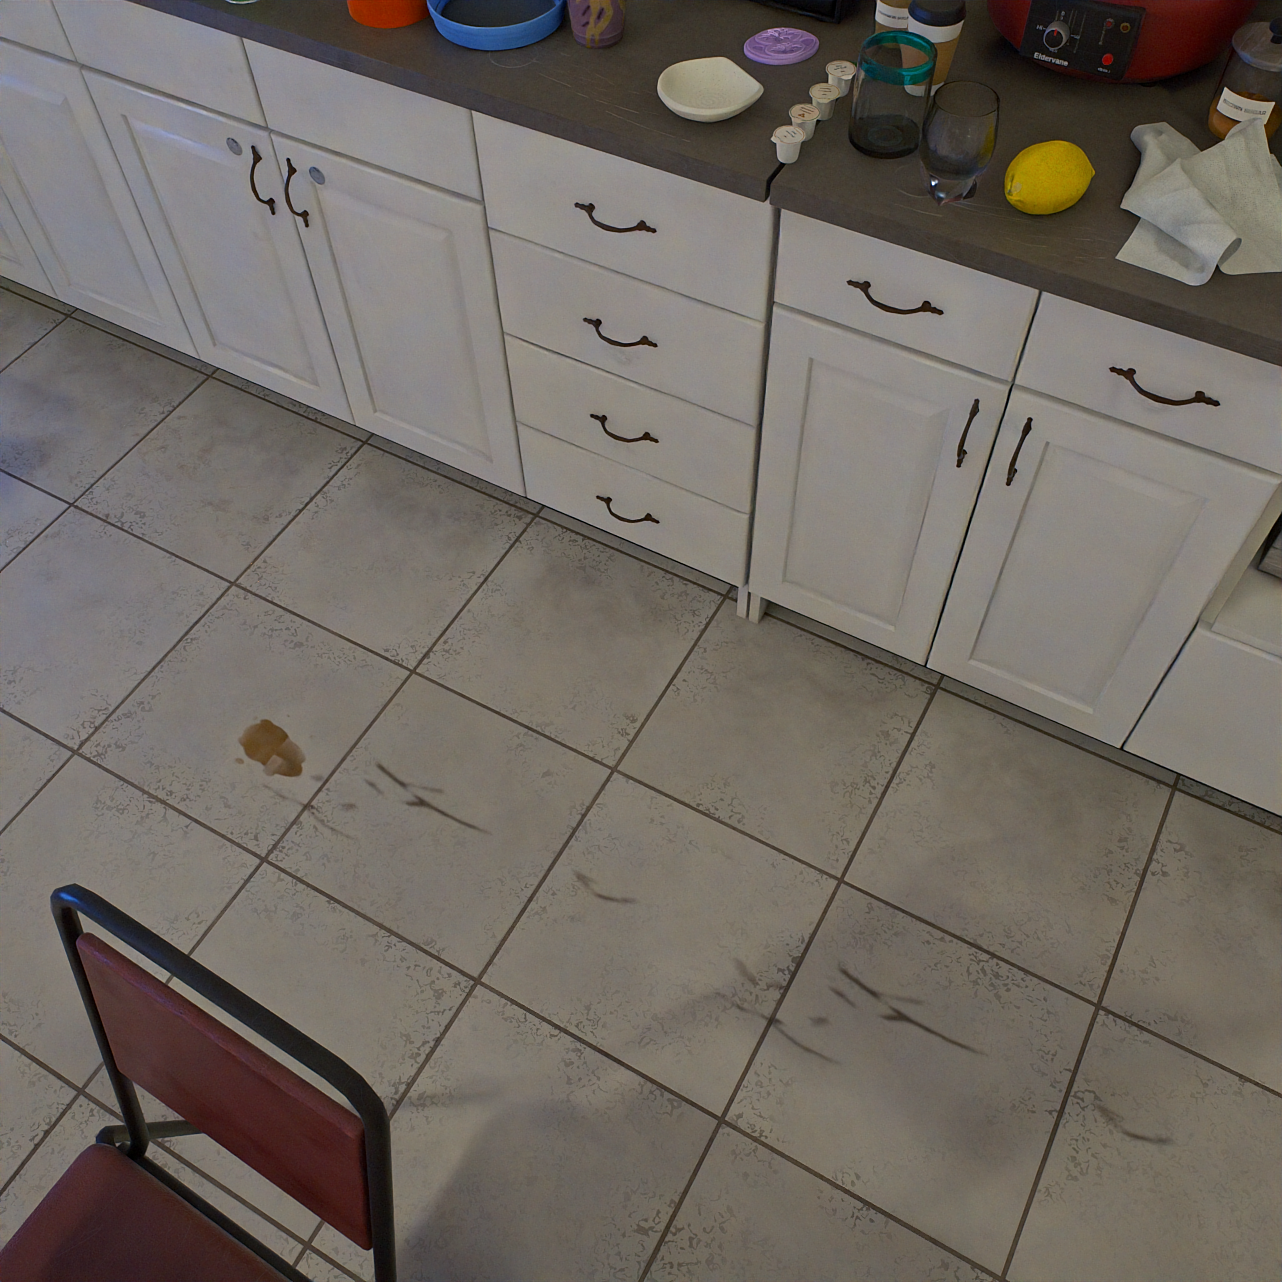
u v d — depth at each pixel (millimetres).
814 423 1678
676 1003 1762
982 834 1905
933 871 1871
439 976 1792
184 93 1828
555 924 1835
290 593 2205
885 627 1933
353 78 1630
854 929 1821
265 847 1918
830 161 1400
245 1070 971
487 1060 1722
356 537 2278
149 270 2251
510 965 1800
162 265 2216
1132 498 1494
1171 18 1352
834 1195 1611
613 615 2162
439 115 1601
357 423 2281
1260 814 1915
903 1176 1623
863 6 1593
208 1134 1120
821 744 2003
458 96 1519
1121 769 1966
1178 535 1506
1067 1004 1750
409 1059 1724
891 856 1887
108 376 2542
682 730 2024
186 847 1920
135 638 2155
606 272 1662
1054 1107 1669
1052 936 1808
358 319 2036
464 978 1790
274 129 1787
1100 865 1872
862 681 2072
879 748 1997
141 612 2187
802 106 1413
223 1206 1619
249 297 2150
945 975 1778
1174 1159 1628
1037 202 1295
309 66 1654
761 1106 1678
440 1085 1703
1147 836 1898
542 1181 1629
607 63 1527
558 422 1965
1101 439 1451
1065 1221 1588
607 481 2017
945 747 1995
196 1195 1265
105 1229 1184
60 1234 1182
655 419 1838
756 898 1852
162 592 2213
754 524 1909
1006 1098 1678
